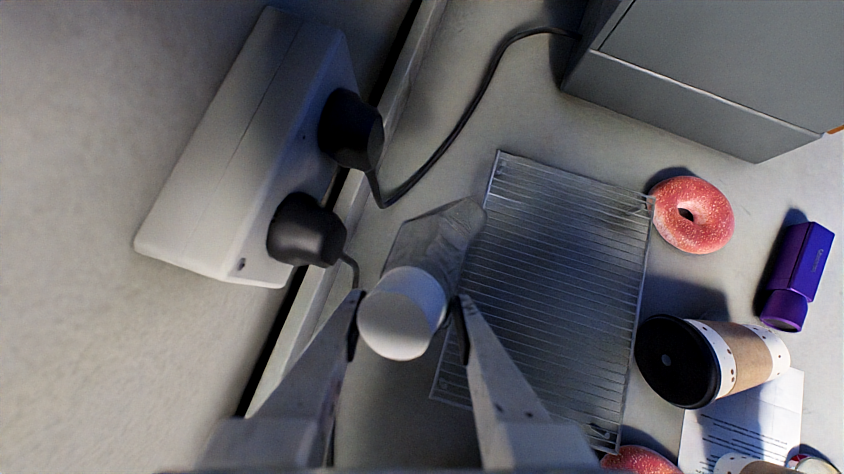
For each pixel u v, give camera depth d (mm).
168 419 202
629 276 367
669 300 365
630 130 407
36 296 109
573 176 388
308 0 198
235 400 289
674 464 329
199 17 132
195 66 138
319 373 87
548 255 365
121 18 106
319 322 333
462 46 415
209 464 60
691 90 336
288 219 158
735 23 267
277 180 151
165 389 190
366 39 303
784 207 400
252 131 149
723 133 371
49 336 117
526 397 85
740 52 286
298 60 158
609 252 371
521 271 359
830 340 369
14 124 89
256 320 276
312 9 205
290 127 151
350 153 187
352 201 311
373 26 309
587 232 374
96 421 149
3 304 100
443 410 324
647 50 314
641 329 336
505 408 80
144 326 158
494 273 357
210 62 144
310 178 185
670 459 330
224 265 136
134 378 163
